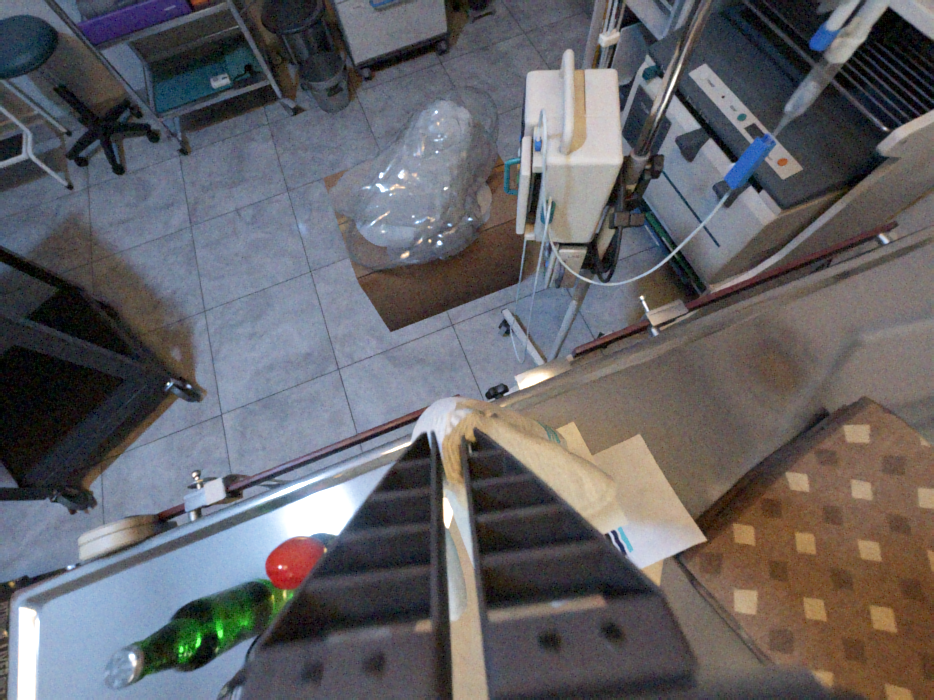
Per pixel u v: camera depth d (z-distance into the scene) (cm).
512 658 7.6
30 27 168.0
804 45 104.5
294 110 210.5
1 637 110.5
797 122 96.3
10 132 217.4
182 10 164.3
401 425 57.7
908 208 119.5
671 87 42.9
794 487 45.4
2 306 105.3
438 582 9.2
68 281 161.7
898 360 51.7
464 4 229.1
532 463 18.4
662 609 8.1
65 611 50.0
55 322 159.0
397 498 11.7
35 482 137.0
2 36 167.5
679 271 146.8
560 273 69.2
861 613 41.2
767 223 98.0
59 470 137.7
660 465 49.8
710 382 52.8
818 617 41.3
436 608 8.6
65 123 222.0
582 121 49.4
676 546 45.7
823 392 51.1
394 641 8.1
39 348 110.2
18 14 180.5
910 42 106.0
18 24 169.3
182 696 45.9
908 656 38.9
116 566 50.8
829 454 46.2
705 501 48.0
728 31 108.6
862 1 74.6
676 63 40.7
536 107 50.8
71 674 47.6
